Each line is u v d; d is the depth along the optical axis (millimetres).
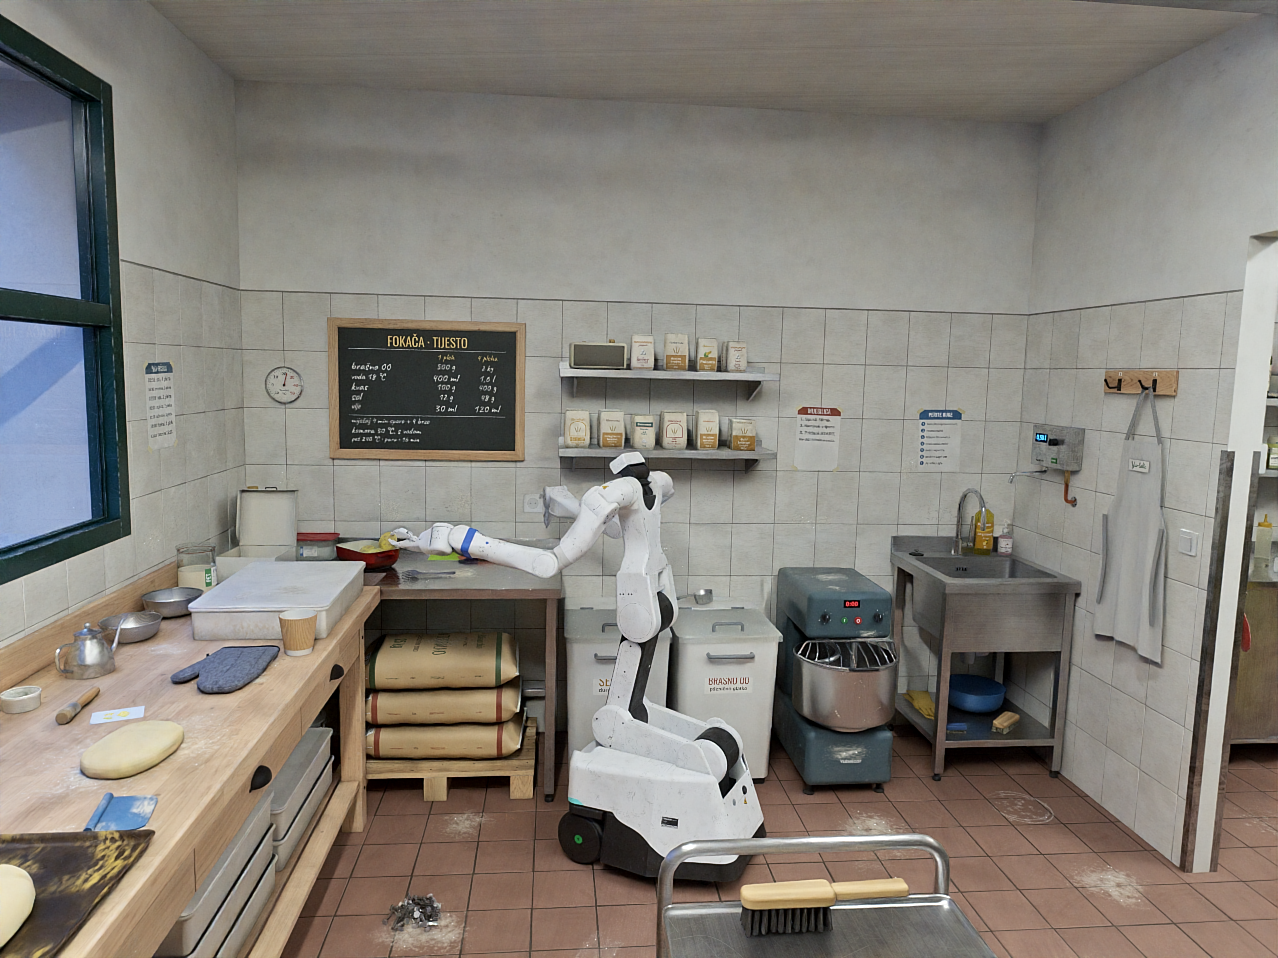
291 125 3691
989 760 3918
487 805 3409
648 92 3685
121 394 2729
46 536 2399
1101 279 3557
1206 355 2979
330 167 3725
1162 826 3165
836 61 3271
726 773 2951
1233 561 2929
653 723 3190
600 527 2830
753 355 4000
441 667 3432
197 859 1700
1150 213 3268
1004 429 4160
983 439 4156
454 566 3643
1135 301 3347
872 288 4018
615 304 3911
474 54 3286
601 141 3823
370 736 3461
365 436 3855
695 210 3898
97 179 2616
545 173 3815
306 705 2447
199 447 3336
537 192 3821
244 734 1904
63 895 1316
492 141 3778
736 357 3750
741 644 3513
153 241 2934
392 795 3472
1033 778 3751
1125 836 3290
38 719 1957
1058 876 3012
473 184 3791
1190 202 3063
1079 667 3677
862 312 4027
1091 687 3591
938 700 3663
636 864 2866
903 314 4047
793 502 4100
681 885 2907
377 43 3197
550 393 3929
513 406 3904
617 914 2744
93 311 2565
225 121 3557
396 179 3757
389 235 3781
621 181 3851
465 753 3491
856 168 3947
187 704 2063
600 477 3996
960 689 4186
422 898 2755
